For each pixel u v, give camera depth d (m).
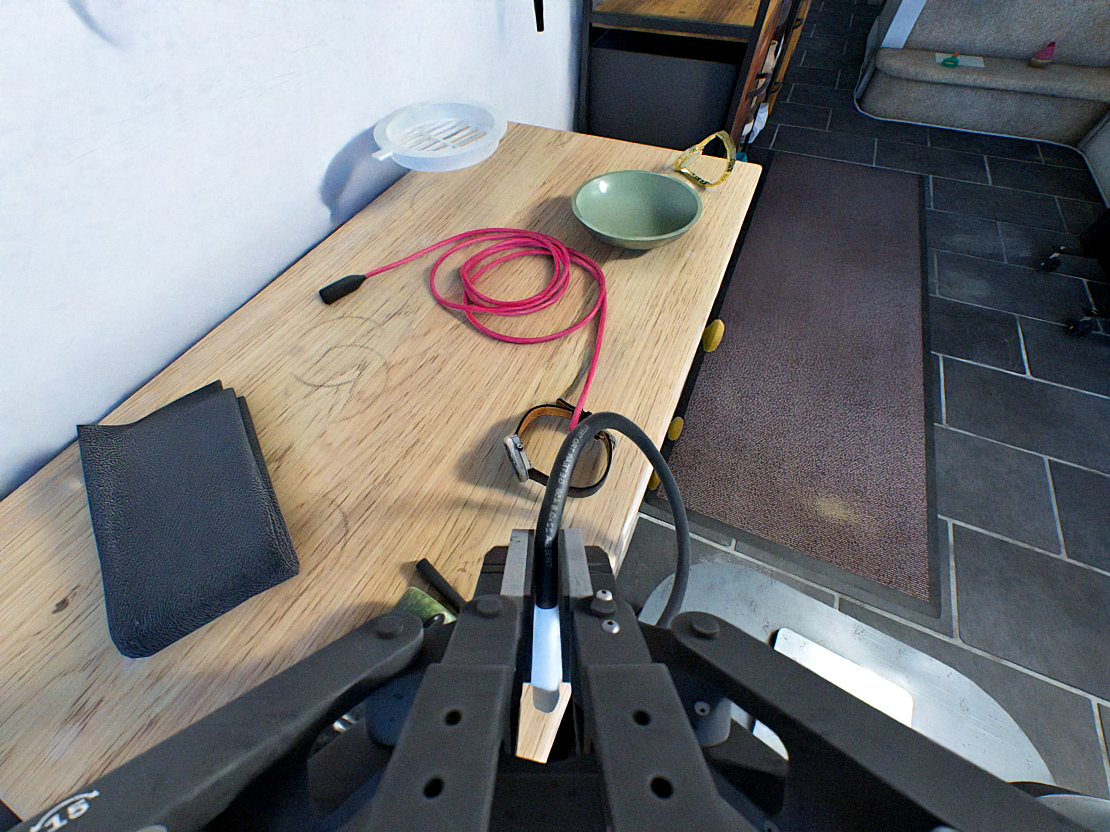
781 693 0.067
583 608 0.088
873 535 0.917
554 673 0.127
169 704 0.205
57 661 0.216
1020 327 1.254
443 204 0.446
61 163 0.260
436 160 0.368
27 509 0.264
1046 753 0.712
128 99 0.277
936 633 0.817
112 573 0.219
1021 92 1.771
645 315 0.345
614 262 0.384
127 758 0.193
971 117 1.898
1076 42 1.763
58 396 0.295
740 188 0.447
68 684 0.210
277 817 0.061
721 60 0.959
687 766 0.050
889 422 1.074
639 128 0.837
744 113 0.926
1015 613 0.831
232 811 0.056
